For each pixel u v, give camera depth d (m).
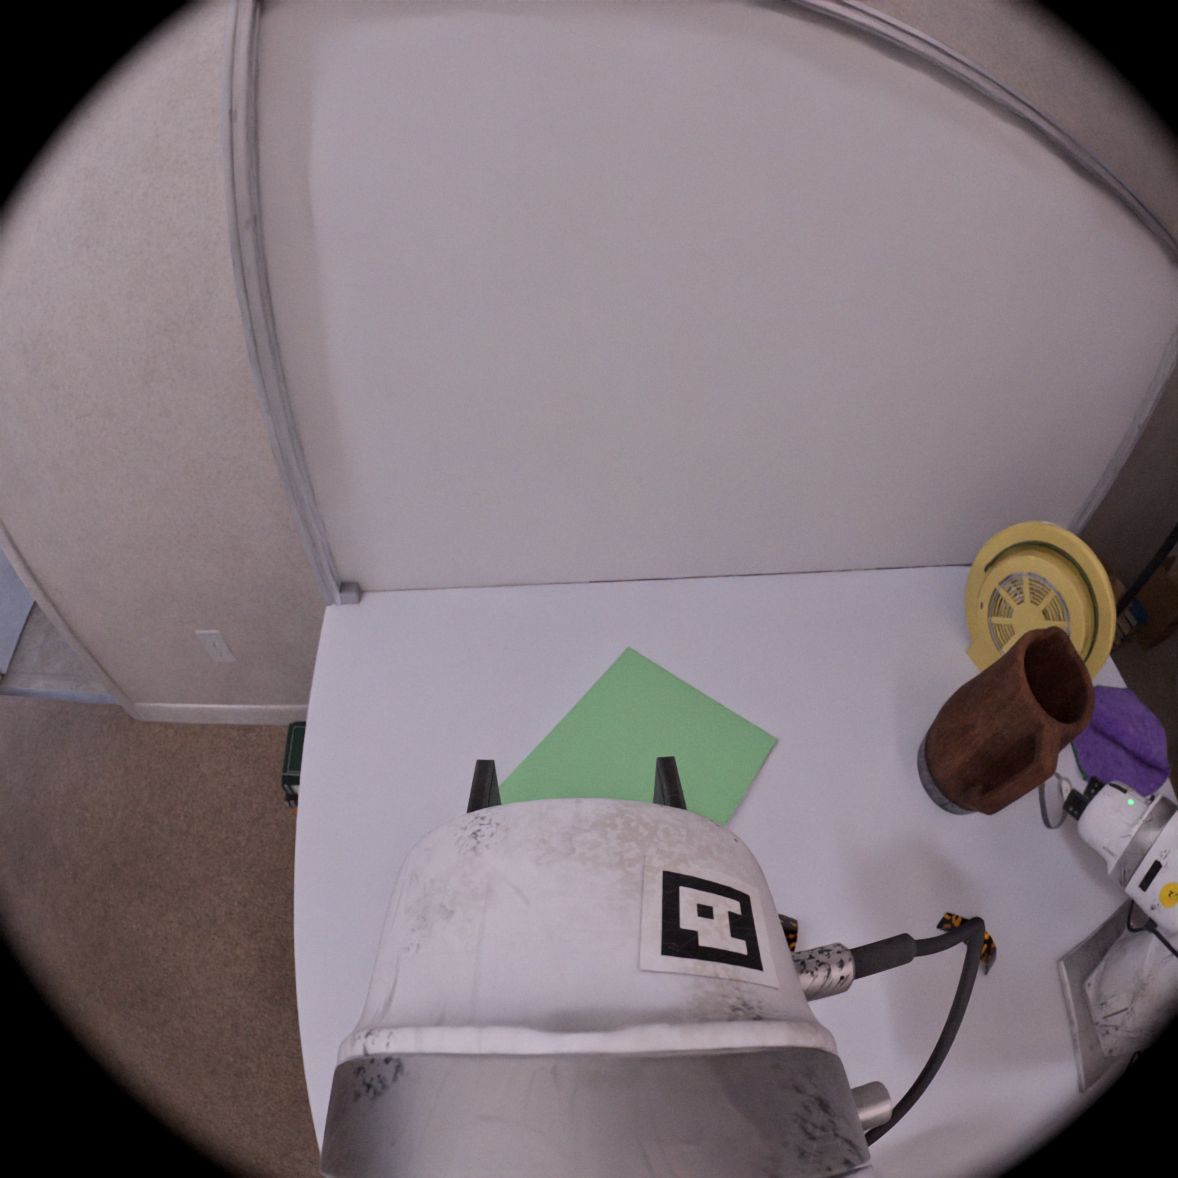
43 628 1.246
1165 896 0.176
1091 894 0.365
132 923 0.763
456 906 0.071
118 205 0.360
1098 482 0.624
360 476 0.457
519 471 0.487
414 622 0.545
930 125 0.271
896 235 0.352
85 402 0.538
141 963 0.699
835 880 0.404
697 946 0.065
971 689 0.428
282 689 1.173
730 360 0.434
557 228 0.332
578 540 0.562
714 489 0.539
